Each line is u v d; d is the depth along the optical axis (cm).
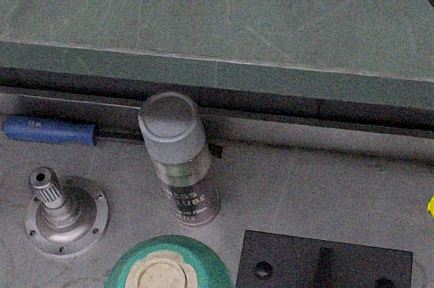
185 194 89.3
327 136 98.1
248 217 98.3
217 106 103.0
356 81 51.6
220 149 102.9
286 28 55.0
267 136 101.0
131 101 101.2
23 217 101.6
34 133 104.3
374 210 96.9
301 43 54.2
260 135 101.1
